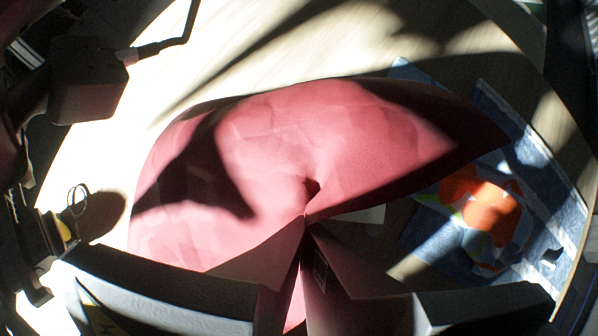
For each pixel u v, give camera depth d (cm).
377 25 25.4
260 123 12.0
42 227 8.6
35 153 98.9
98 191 20.6
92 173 20.8
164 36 23.4
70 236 18.4
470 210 21.8
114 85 10.6
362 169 9.4
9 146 6.9
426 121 10.6
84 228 19.9
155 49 13.4
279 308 5.1
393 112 10.7
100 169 20.9
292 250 6.7
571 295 114.4
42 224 8.7
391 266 22.0
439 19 26.5
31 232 7.9
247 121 12.3
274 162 11.4
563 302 113.0
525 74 27.0
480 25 27.3
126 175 21.1
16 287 6.3
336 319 5.3
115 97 11.3
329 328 5.6
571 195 24.8
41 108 8.1
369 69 24.5
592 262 111.8
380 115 10.5
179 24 23.7
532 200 23.9
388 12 25.9
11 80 72.8
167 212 15.0
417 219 22.3
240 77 23.3
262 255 6.2
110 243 20.0
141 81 22.5
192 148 13.5
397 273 22.0
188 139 14.0
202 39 23.6
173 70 22.9
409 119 10.5
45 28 129.2
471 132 10.9
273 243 7.0
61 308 17.8
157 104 22.3
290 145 11.3
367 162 9.5
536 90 26.9
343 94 11.5
